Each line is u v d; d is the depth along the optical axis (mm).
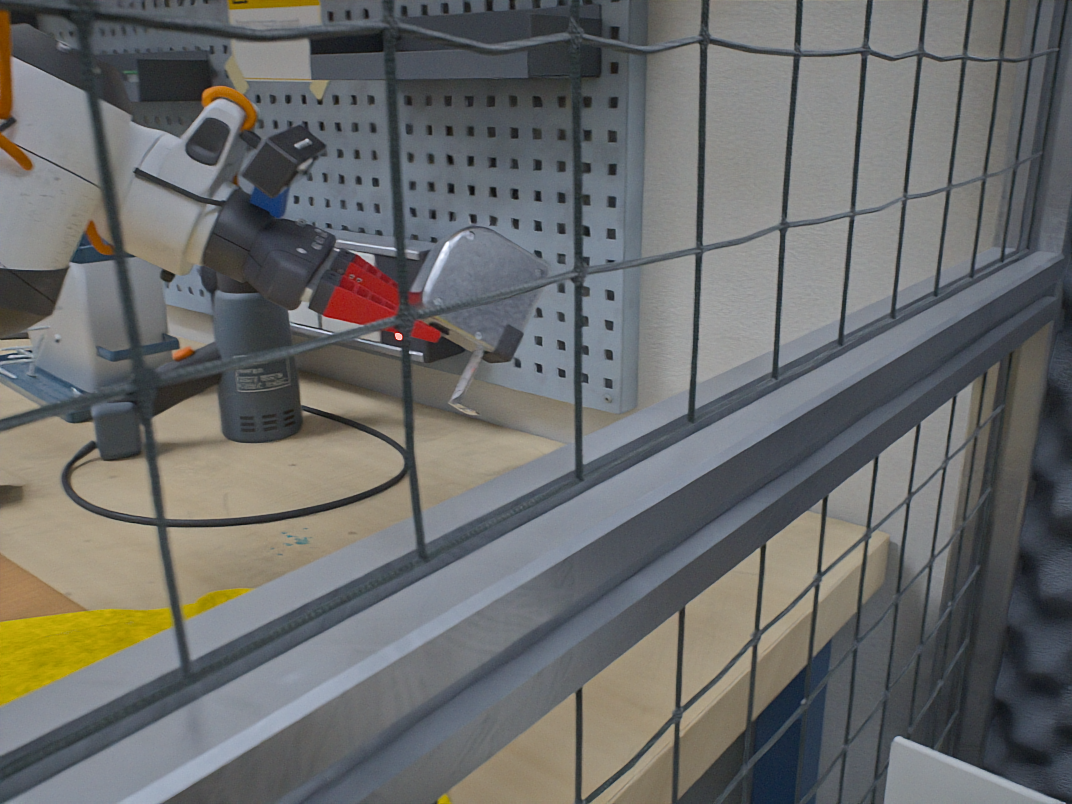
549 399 890
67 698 158
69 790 138
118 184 634
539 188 802
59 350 1041
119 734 160
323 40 820
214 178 644
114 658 169
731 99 704
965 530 627
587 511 225
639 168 759
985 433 604
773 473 307
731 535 272
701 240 266
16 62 536
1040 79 538
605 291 785
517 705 204
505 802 444
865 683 754
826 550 680
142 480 809
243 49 1001
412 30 171
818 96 663
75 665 518
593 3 726
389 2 167
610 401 809
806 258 697
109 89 570
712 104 714
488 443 886
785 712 723
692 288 764
